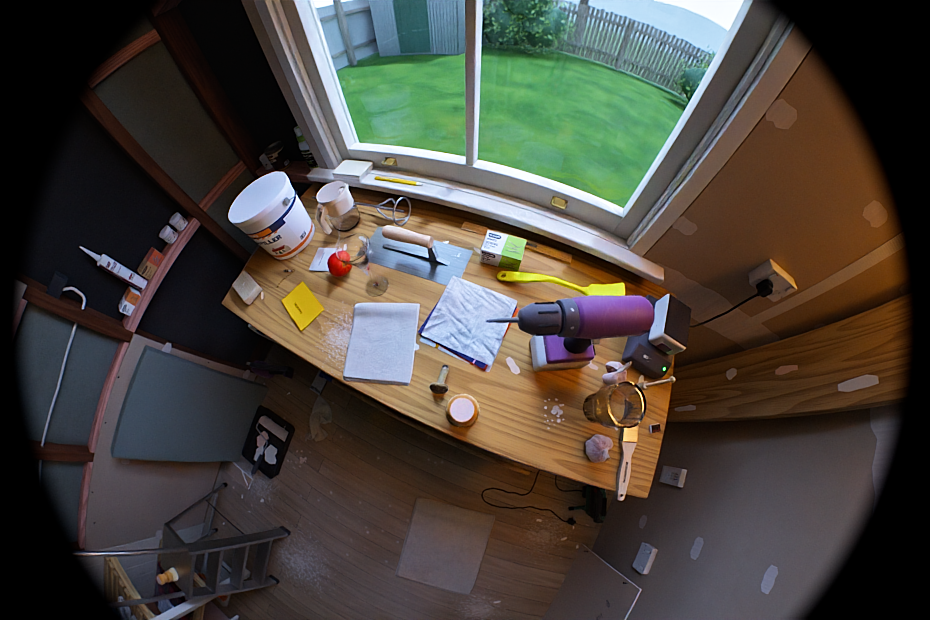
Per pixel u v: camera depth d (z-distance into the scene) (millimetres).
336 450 1137
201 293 847
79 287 287
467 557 939
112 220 352
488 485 1081
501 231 615
